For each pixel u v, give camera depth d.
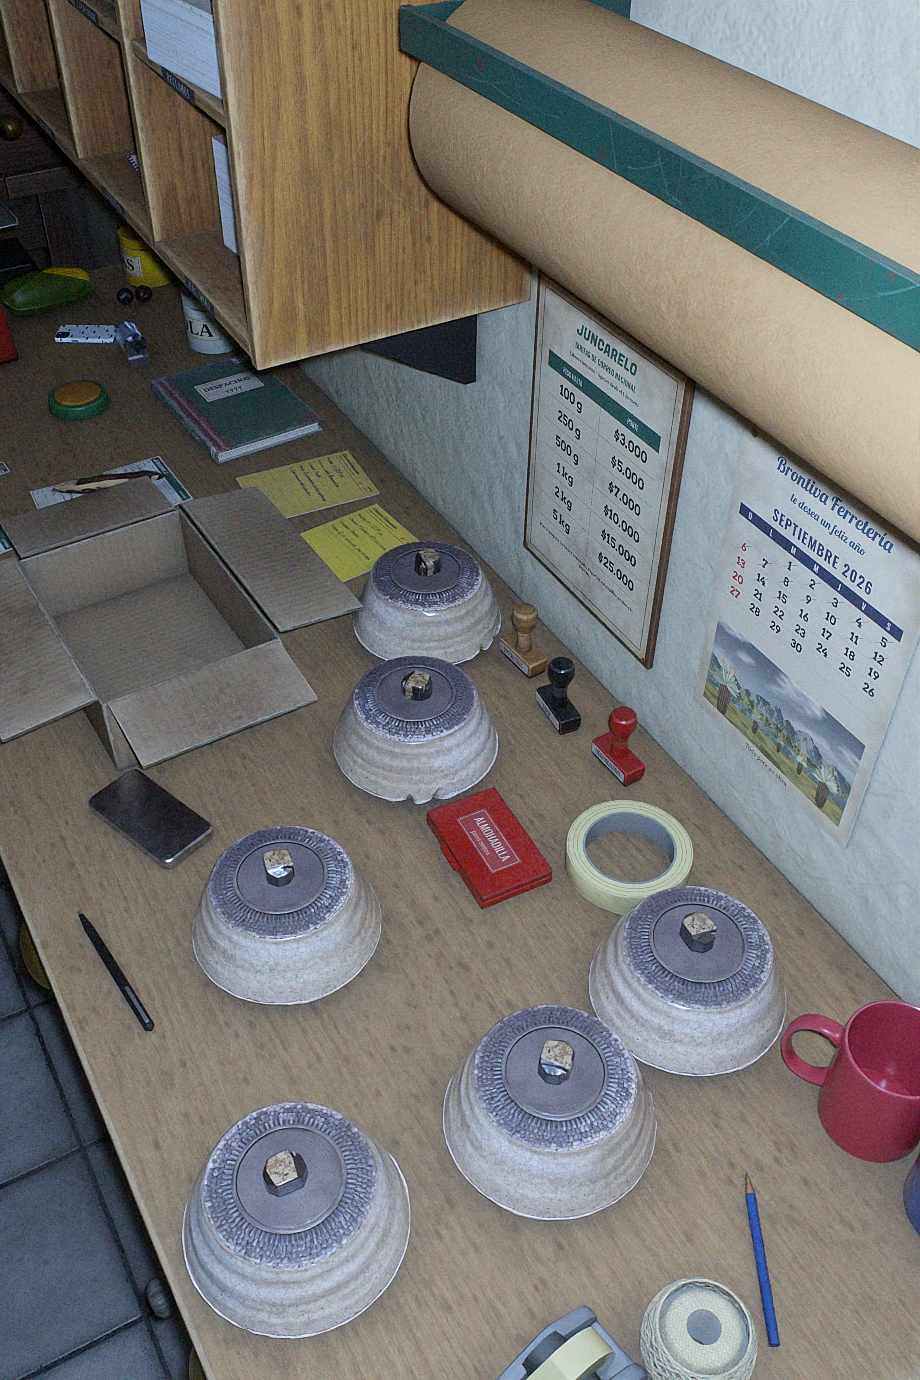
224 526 1.354
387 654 1.319
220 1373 0.827
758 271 0.621
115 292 1.970
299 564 1.312
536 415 1.240
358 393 1.645
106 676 1.314
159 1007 1.031
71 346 1.842
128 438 1.660
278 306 1.059
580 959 1.069
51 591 1.361
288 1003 1.015
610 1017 0.996
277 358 1.090
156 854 1.133
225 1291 0.828
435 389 1.437
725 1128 0.957
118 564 1.386
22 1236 1.798
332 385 1.717
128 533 1.369
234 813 1.185
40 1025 2.051
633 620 1.210
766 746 1.090
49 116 1.490
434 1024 1.022
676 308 0.677
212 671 1.192
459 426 1.415
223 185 1.175
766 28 0.814
